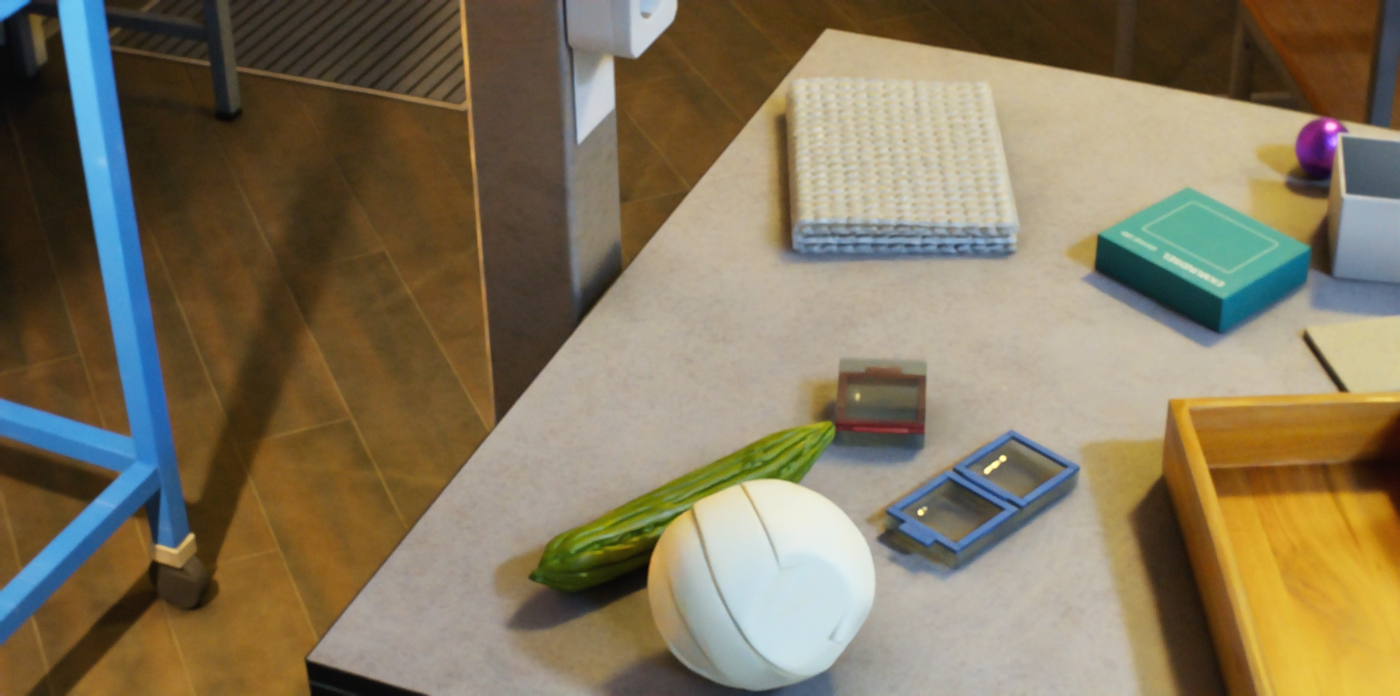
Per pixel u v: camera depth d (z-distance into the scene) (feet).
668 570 3.687
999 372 4.613
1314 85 8.344
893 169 5.194
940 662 3.892
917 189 5.131
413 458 9.159
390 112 11.623
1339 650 3.830
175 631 8.281
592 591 4.065
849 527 3.781
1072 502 4.254
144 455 8.000
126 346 7.745
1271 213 5.123
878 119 5.405
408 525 8.798
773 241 5.047
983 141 5.272
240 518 8.843
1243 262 4.784
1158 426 4.449
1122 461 4.356
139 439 7.967
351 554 8.653
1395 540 4.075
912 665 3.887
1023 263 4.956
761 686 3.731
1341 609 3.919
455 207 10.807
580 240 4.787
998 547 4.148
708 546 3.655
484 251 4.867
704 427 4.473
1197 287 4.718
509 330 4.955
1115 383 4.573
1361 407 4.212
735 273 4.939
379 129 11.473
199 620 8.333
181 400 9.518
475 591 4.069
